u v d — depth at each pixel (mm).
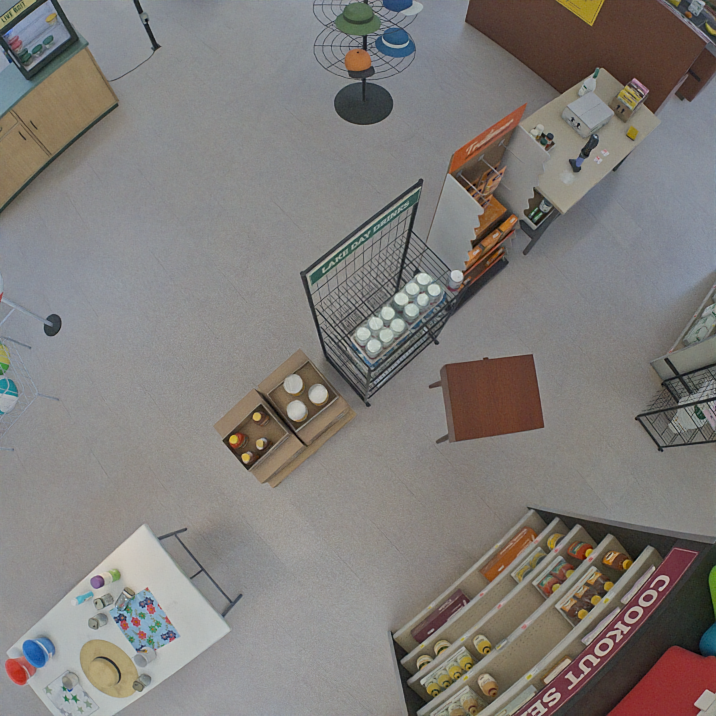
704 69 3157
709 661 871
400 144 3499
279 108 3565
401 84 3623
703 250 3389
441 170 3457
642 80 2811
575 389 3157
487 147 2131
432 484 3039
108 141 3528
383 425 3106
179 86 3632
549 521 2755
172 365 3167
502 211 2703
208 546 2947
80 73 2944
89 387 3132
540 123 2702
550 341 3218
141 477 3023
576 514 2249
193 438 3078
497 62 3705
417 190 1854
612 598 1544
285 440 2689
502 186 2627
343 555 2950
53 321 3210
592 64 3098
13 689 2636
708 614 1101
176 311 3237
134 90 3639
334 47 3710
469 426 2499
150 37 3574
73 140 3512
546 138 2589
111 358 3172
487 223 2686
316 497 3018
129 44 3777
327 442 3084
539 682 1484
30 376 3141
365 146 3492
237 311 3239
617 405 3138
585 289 3295
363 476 3046
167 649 2132
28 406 3098
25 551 2889
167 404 3117
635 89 2581
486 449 3081
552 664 1498
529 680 1487
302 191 3412
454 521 2994
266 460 2667
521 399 2527
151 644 2133
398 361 2785
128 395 3125
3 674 2658
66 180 3459
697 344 2588
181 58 3706
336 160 3465
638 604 1242
